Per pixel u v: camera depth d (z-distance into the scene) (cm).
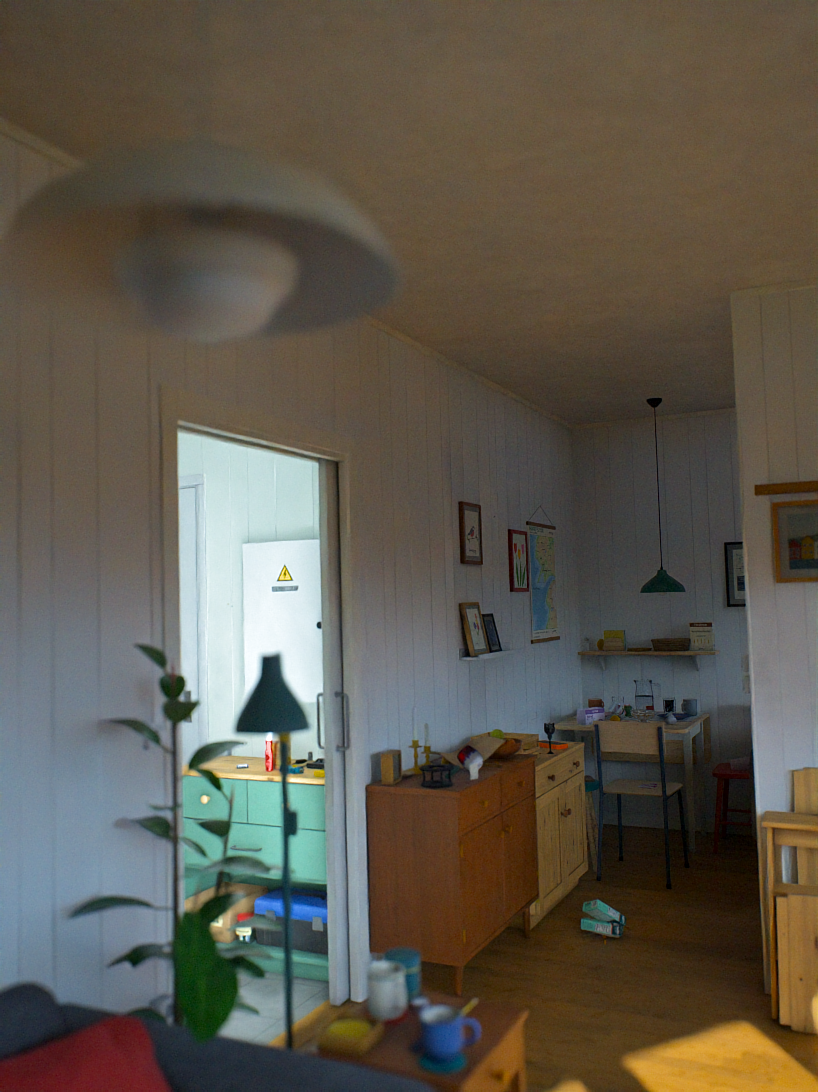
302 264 116.8
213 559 447.7
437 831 348.1
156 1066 174.9
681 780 599.7
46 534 231.3
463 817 349.4
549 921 434.8
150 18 187.3
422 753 394.8
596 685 626.4
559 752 463.6
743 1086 284.4
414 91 216.7
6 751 217.6
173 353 277.2
